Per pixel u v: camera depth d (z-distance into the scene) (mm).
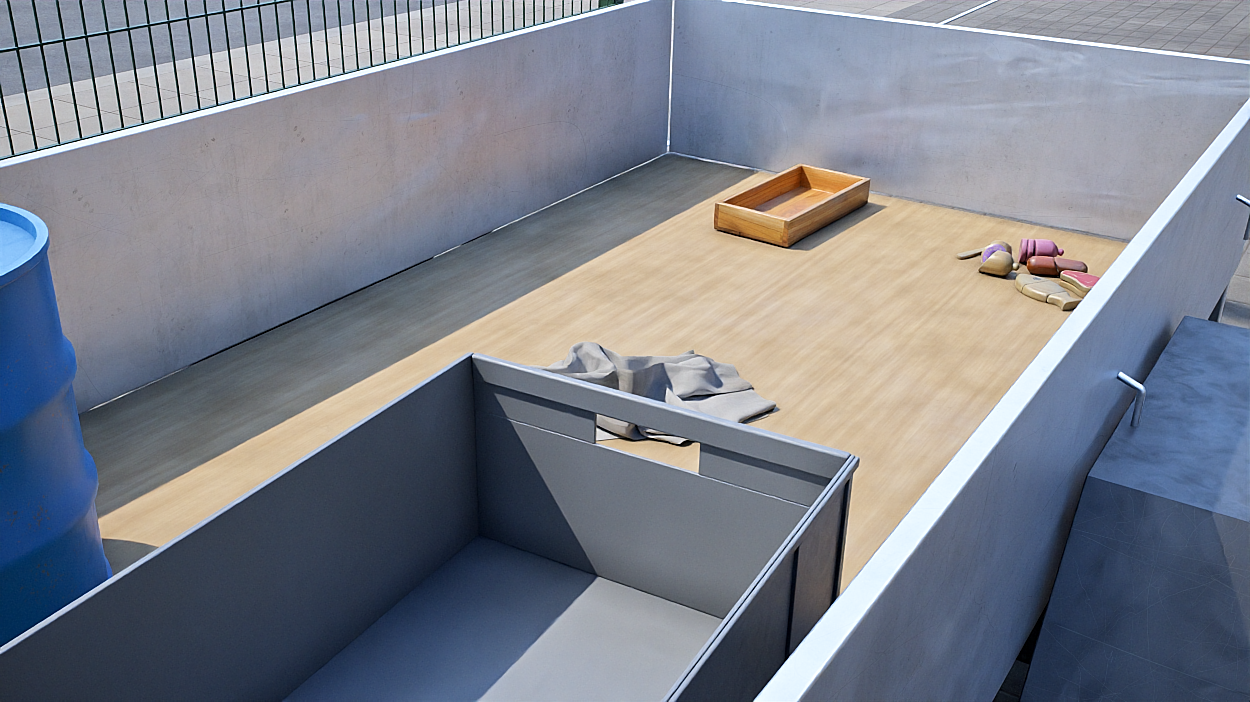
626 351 1761
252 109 1677
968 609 924
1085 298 1107
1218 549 1122
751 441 1108
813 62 2406
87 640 879
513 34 2116
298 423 1555
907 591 757
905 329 1848
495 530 1313
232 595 1002
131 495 1399
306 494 1056
